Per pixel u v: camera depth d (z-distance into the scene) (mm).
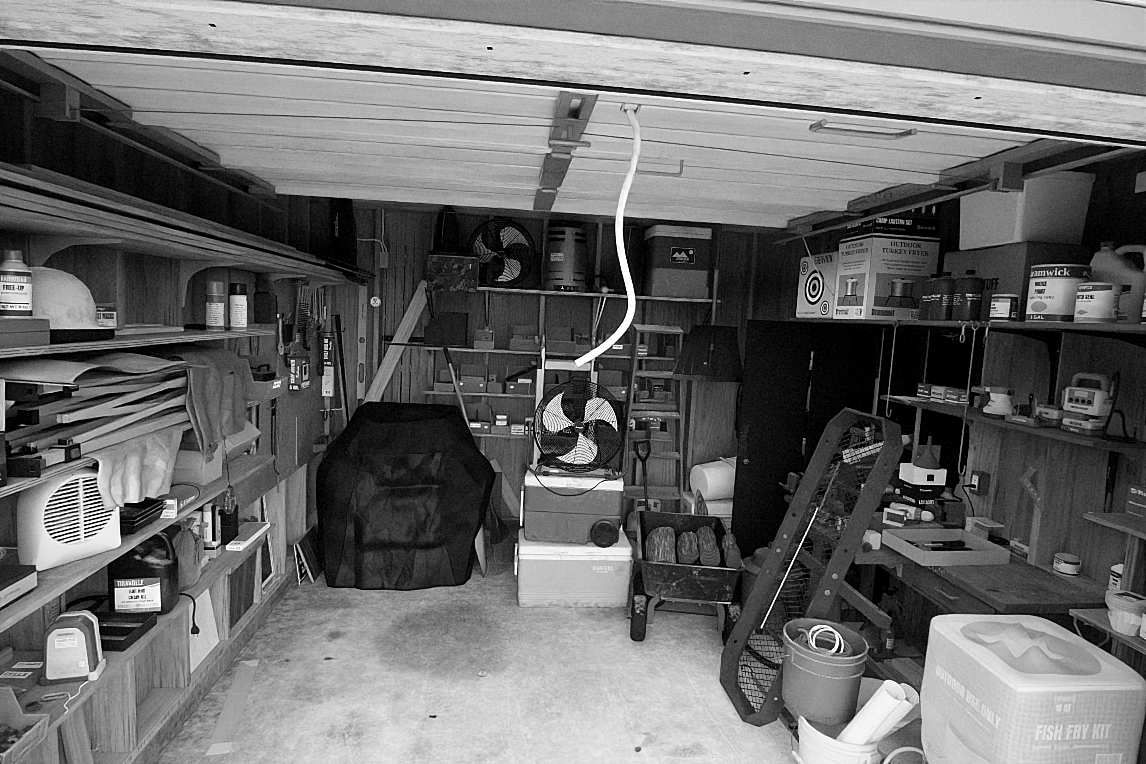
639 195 2404
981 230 2500
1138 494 2019
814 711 2294
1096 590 2304
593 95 1298
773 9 614
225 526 2651
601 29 664
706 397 5023
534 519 3884
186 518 2344
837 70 705
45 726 1420
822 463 3157
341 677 3046
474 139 1765
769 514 4052
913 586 2687
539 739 2673
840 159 1856
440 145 1934
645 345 4533
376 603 3840
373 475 4044
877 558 2688
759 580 3188
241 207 3232
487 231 4715
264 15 638
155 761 2406
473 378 4539
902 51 675
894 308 3047
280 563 3846
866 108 811
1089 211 2412
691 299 4379
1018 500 2807
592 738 2697
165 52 754
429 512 4044
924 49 666
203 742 2531
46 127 1899
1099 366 2439
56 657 1624
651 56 696
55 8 635
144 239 1735
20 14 650
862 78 723
